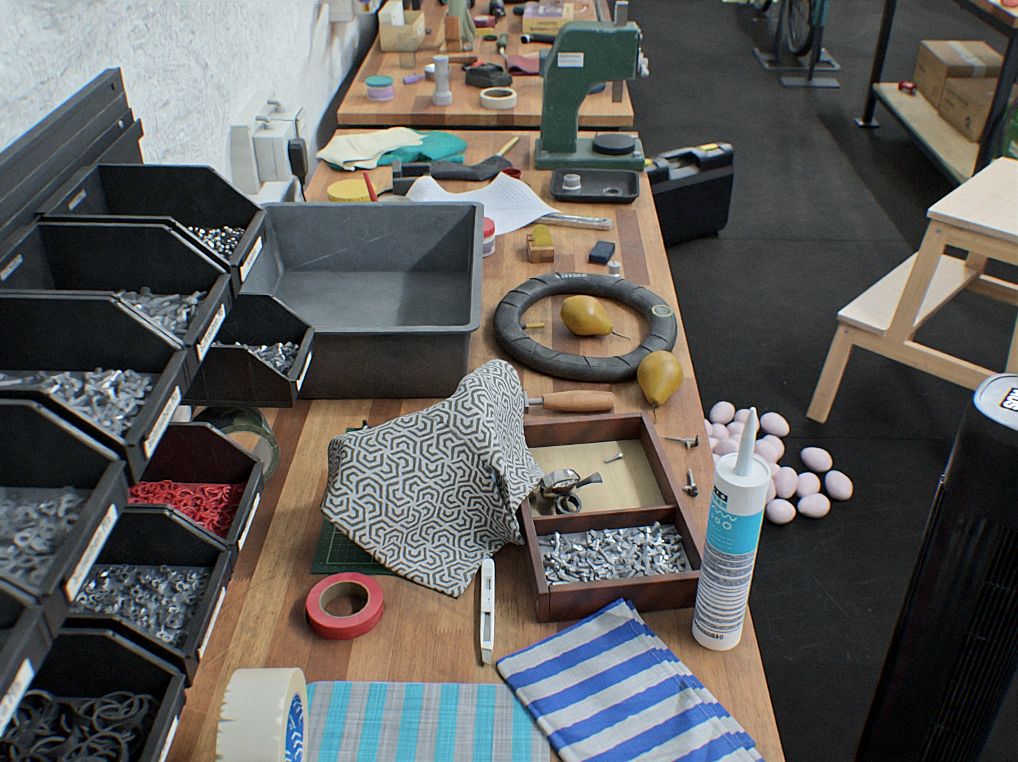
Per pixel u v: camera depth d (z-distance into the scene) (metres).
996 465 1.119
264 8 1.766
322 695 0.954
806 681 2.002
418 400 1.374
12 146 0.872
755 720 0.933
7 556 0.605
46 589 0.558
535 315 1.572
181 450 0.990
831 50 5.906
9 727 0.748
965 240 2.321
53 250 0.868
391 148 2.136
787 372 2.966
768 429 2.674
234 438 1.300
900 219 3.886
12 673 0.515
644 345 1.447
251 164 1.690
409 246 1.661
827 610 2.169
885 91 4.574
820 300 3.338
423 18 2.930
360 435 1.088
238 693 0.810
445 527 1.111
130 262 0.873
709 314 3.258
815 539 2.358
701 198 3.580
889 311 2.607
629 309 1.589
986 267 3.543
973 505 1.160
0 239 0.823
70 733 0.741
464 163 2.117
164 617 0.841
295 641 1.013
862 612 2.164
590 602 1.026
